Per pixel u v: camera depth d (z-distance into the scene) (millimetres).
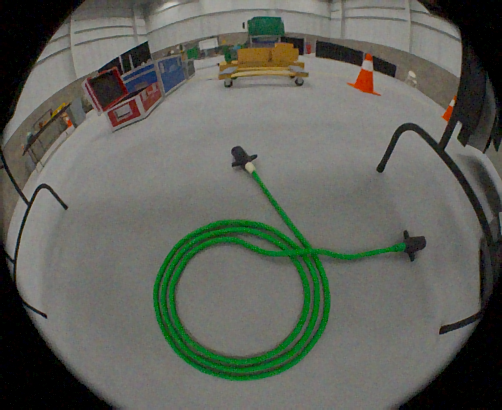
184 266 311
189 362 165
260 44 1945
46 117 2195
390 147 398
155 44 10877
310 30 11857
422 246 252
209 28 11100
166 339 193
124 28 5750
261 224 368
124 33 6140
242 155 492
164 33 10196
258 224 369
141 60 6010
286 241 341
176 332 211
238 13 10113
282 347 194
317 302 246
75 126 2048
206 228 369
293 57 1816
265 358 180
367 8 4894
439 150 206
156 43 10839
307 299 253
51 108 2270
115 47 5993
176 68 1462
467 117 301
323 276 280
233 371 160
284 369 160
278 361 174
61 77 2243
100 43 4120
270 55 1843
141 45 5239
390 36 5045
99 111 764
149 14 7433
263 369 165
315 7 9269
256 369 164
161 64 1143
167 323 218
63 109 1451
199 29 10946
